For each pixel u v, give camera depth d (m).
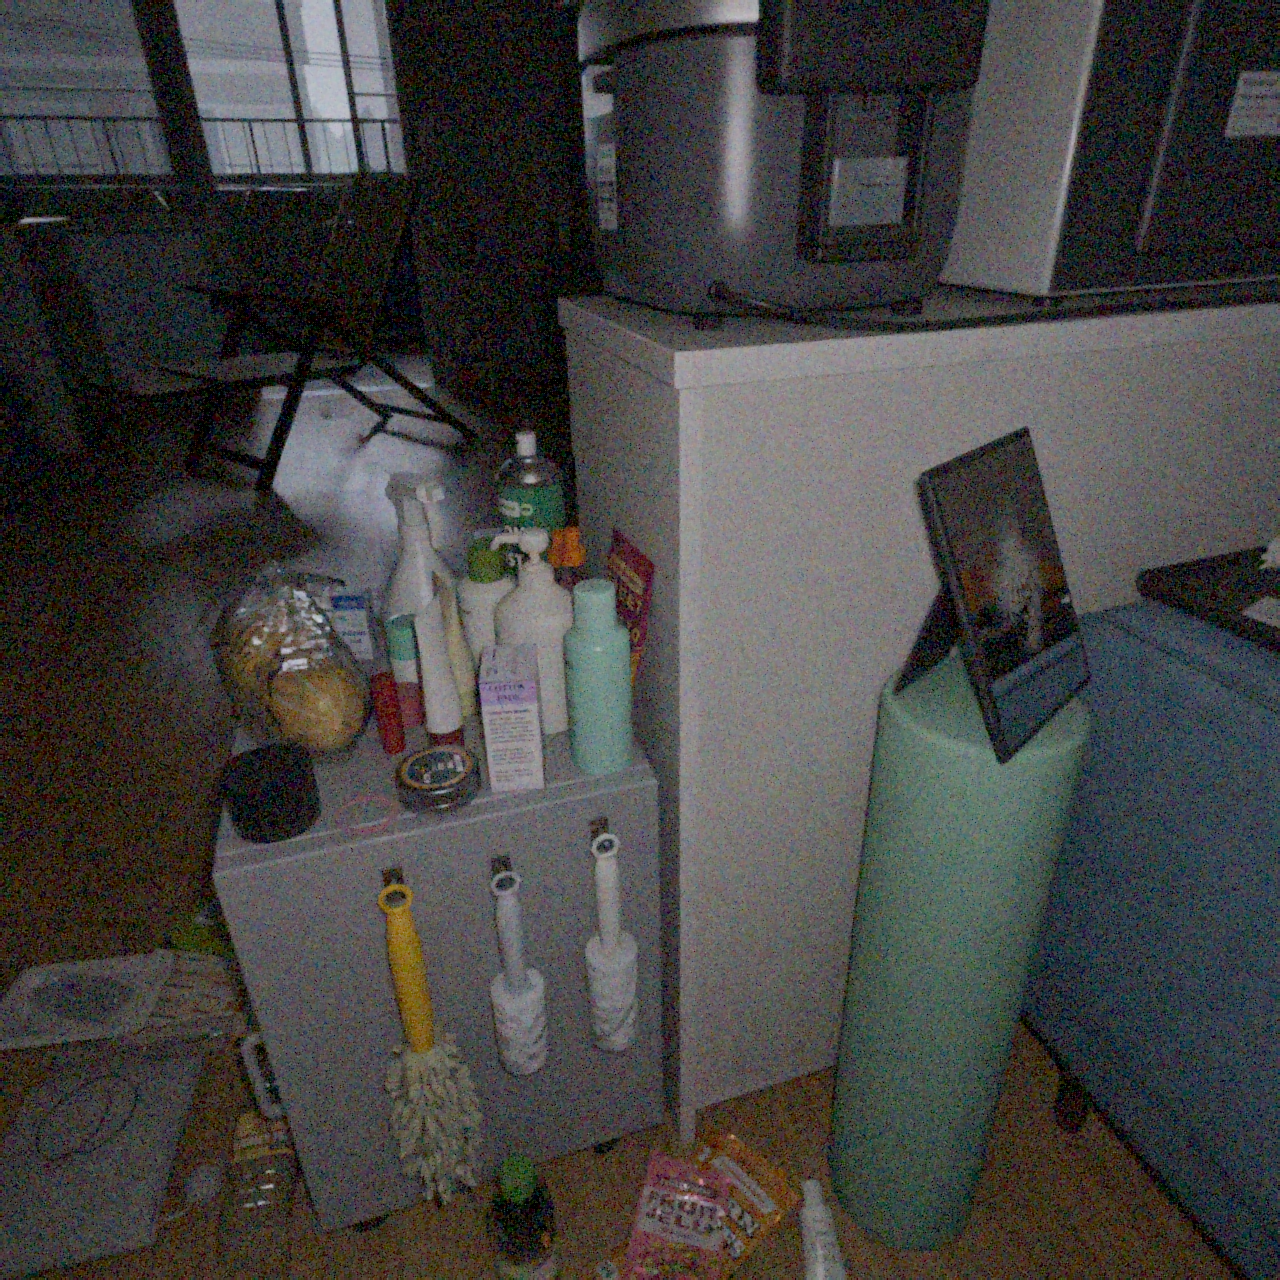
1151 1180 0.944
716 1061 0.940
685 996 0.879
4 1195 0.903
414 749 0.787
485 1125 0.862
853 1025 0.818
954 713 0.655
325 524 2.850
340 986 0.732
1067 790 0.642
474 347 4.816
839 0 0.542
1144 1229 0.901
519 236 4.646
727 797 0.782
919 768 0.648
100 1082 1.009
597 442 0.843
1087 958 0.799
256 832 0.668
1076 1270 0.869
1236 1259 0.733
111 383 3.048
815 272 0.648
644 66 0.610
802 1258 0.881
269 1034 0.731
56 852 1.448
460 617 0.844
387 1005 0.757
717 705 0.734
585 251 3.807
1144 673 0.695
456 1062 0.747
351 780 0.747
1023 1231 0.901
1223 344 0.732
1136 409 0.734
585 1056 0.864
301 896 0.682
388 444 3.740
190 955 1.243
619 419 0.758
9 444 3.127
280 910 0.682
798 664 0.742
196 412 4.349
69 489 3.239
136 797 1.575
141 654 2.065
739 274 0.639
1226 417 0.768
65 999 1.179
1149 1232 0.899
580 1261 0.882
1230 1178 0.703
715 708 0.735
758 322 0.708
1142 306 0.702
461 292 4.677
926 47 0.570
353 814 0.706
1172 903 0.692
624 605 0.776
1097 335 0.687
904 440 0.678
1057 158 0.671
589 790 0.730
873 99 0.587
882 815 0.702
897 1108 0.798
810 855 0.848
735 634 0.708
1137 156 0.674
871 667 0.768
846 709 0.780
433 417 3.788
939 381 0.665
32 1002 1.170
